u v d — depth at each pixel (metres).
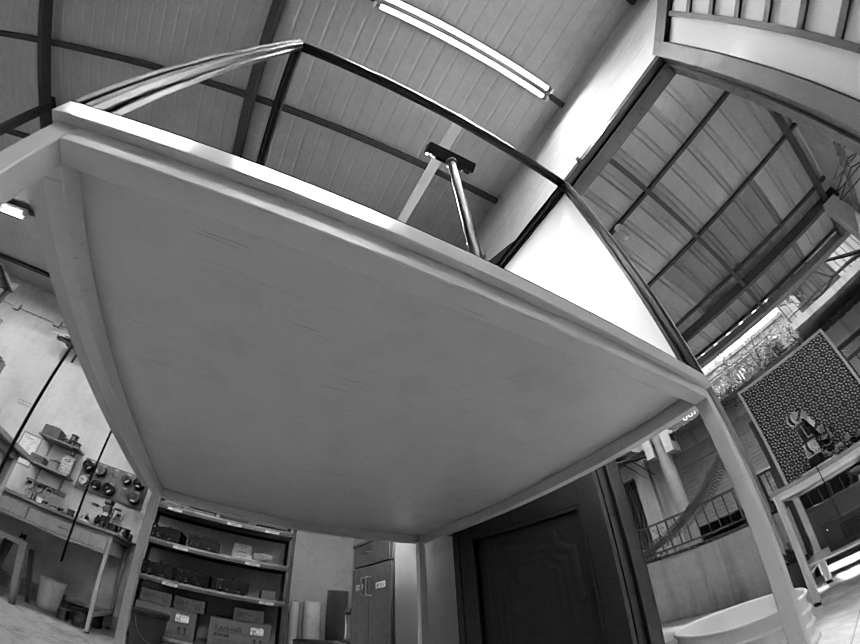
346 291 0.401
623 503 1.059
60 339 2.665
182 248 0.345
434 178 2.483
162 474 0.881
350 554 3.028
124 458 2.530
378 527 1.224
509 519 1.223
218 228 0.332
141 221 0.315
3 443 0.734
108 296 0.385
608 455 0.746
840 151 1.015
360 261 0.336
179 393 0.550
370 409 0.585
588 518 1.001
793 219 2.297
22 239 2.429
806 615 0.318
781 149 1.951
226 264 0.365
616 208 2.525
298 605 2.385
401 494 0.920
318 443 0.678
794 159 1.953
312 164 2.355
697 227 2.537
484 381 0.537
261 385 0.530
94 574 1.785
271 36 1.642
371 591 1.483
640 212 2.520
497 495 0.969
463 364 0.504
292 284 0.390
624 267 0.902
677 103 1.917
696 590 2.167
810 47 0.539
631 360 0.476
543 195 2.020
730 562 2.027
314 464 0.759
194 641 1.726
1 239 2.376
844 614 0.623
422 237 0.373
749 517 0.418
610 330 0.478
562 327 0.424
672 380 0.522
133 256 0.345
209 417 0.608
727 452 0.501
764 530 0.385
